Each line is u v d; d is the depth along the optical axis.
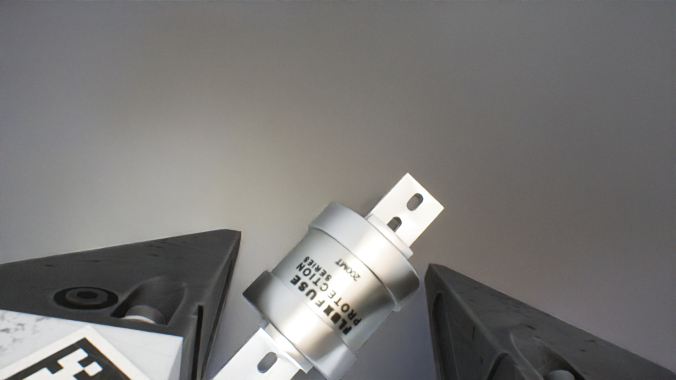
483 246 0.149
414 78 0.156
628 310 0.153
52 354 0.060
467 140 0.155
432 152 0.152
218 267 0.100
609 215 0.158
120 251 0.099
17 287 0.075
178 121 0.142
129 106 0.140
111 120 0.139
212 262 0.103
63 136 0.136
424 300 0.144
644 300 0.154
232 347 0.133
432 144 0.153
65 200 0.133
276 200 0.142
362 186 0.147
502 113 0.158
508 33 0.164
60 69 0.139
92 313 0.071
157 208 0.137
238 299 0.136
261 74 0.148
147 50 0.144
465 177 0.152
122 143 0.138
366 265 0.113
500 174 0.154
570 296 0.151
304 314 0.109
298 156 0.145
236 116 0.145
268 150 0.144
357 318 0.114
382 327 0.140
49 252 0.130
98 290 0.078
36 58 0.139
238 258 0.138
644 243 0.158
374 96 0.153
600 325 0.151
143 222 0.135
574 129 0.161
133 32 0.144
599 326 0.151
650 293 0.155
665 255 0.158
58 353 0.060
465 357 0.100
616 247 0.156
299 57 0.151
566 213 0.156
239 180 0.141
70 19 0.142
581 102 0.164
